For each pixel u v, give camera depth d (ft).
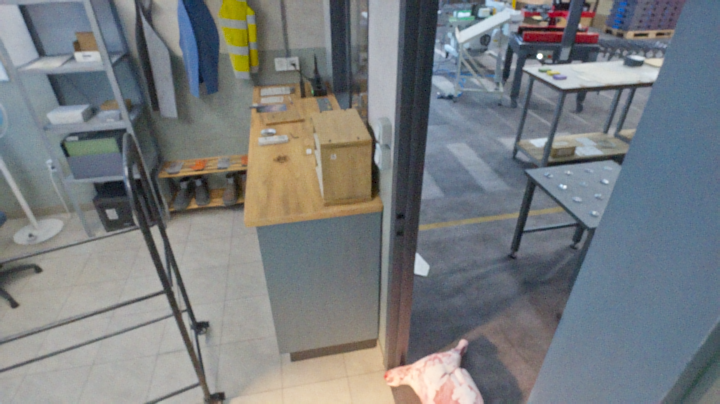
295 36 9.639
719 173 0.930
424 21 3.729
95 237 5.754
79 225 10.445
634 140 1.178
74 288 8.539
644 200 1.156
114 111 8.811
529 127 15.383
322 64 10.113
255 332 7.523
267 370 6.855
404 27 3.763
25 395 6.518
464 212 10.706
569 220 10.340
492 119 16.100
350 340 6.933
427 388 6.073
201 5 8.796
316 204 5.508
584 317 1.468
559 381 1.659
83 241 5.697
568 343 1.578
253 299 8.215
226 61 9.650
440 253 9.334
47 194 10.580
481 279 8.608
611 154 12.152
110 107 9.065
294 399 6.415
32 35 8.557
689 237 1.019
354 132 5.246
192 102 10.015
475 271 8.817
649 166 1.130
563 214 10.565
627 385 1.271
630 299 1.235
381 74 4.801
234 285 8.555
